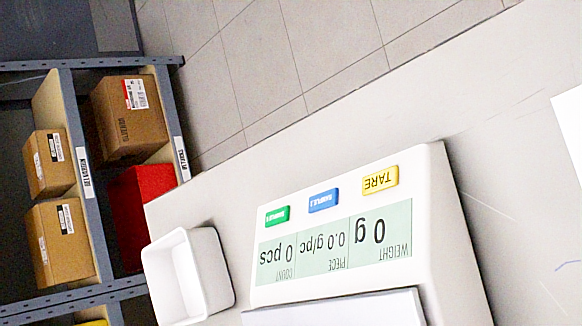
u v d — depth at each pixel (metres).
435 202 0.517
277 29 2.166
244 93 2.377
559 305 0.485
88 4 2.912
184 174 2.582
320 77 2.018
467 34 0.524
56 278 2.228
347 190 0.605
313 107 2.064
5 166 2.641
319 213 0.634
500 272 0.526
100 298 2.260
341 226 0.598
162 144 2.621
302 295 0.627
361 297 0.531
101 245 2.315
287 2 2.104
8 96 2.720
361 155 0.645
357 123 0.644
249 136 2.386
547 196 0.483
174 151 2.589
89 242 2.329
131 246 2.779
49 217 2.266
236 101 2.431
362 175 0.591
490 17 0.505
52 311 2.152
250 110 2.359
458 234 0.523
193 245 0.865
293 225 0.670
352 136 0.652
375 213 0.560
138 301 2.827
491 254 0.532
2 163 2.637
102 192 2.859
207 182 0.907
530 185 0.494
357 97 0.639
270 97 2.248
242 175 0.830
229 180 0.857
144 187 2.504
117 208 2.787
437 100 0.558
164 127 2.610
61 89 2.378
